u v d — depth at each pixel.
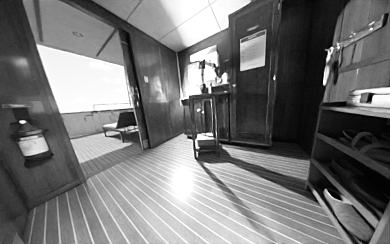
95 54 2.018
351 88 0.666
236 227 0.538
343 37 0.728
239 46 1.194
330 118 0.570
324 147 0.611
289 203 0.633
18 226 0.548
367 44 0.569
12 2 0.640
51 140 0.818
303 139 1.267
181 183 0.885
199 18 1.354
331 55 0.773
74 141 2.608
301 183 0.770
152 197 0.767
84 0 0.951
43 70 0.769
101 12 1.066
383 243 0.290
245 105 1.307
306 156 1.106
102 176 1.067
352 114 0.523
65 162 0.888
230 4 1.188
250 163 1.078
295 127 1.402
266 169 0.964
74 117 3.069
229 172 0.970
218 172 0.984
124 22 1.275
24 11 0.682
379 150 0.378
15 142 0.679
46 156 0.739
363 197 0.375
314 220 0.531
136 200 0.751
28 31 0.702
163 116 1.924
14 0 0.645
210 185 0.836
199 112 1.718
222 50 1.677
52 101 0.814
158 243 0.498
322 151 0.619
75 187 0.931
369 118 0.495
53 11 1.086
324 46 0.927
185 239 0.506
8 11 0.633
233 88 1.334
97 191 0.865
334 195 0.573
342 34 0.736
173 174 1.011
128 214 0.652
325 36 0.914
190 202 0.703
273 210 0.603
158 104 1.810
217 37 1.682
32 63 0.726
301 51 1.207
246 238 0.489
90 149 1.915
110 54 2.078
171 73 2.082
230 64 1.287
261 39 1.068
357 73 0.627
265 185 0.786
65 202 0.773
